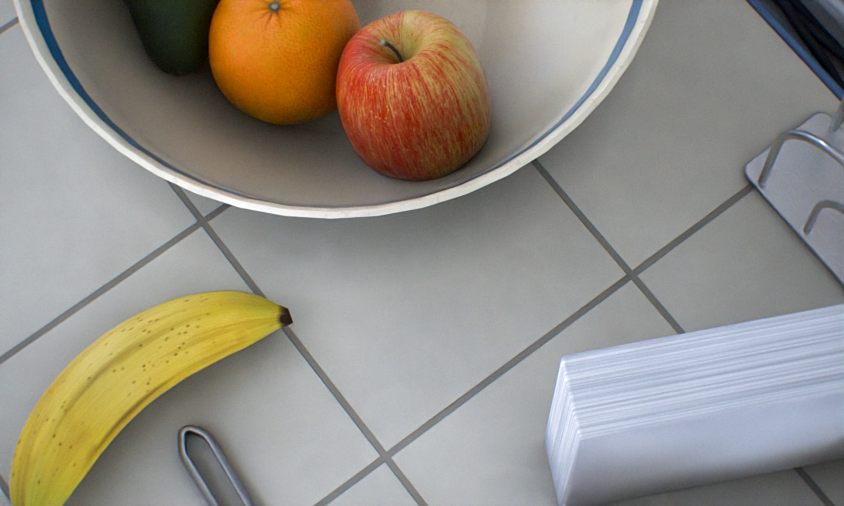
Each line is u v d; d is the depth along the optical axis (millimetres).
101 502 874
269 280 914
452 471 880
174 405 891
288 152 913
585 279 915
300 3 882
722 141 942
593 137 943
